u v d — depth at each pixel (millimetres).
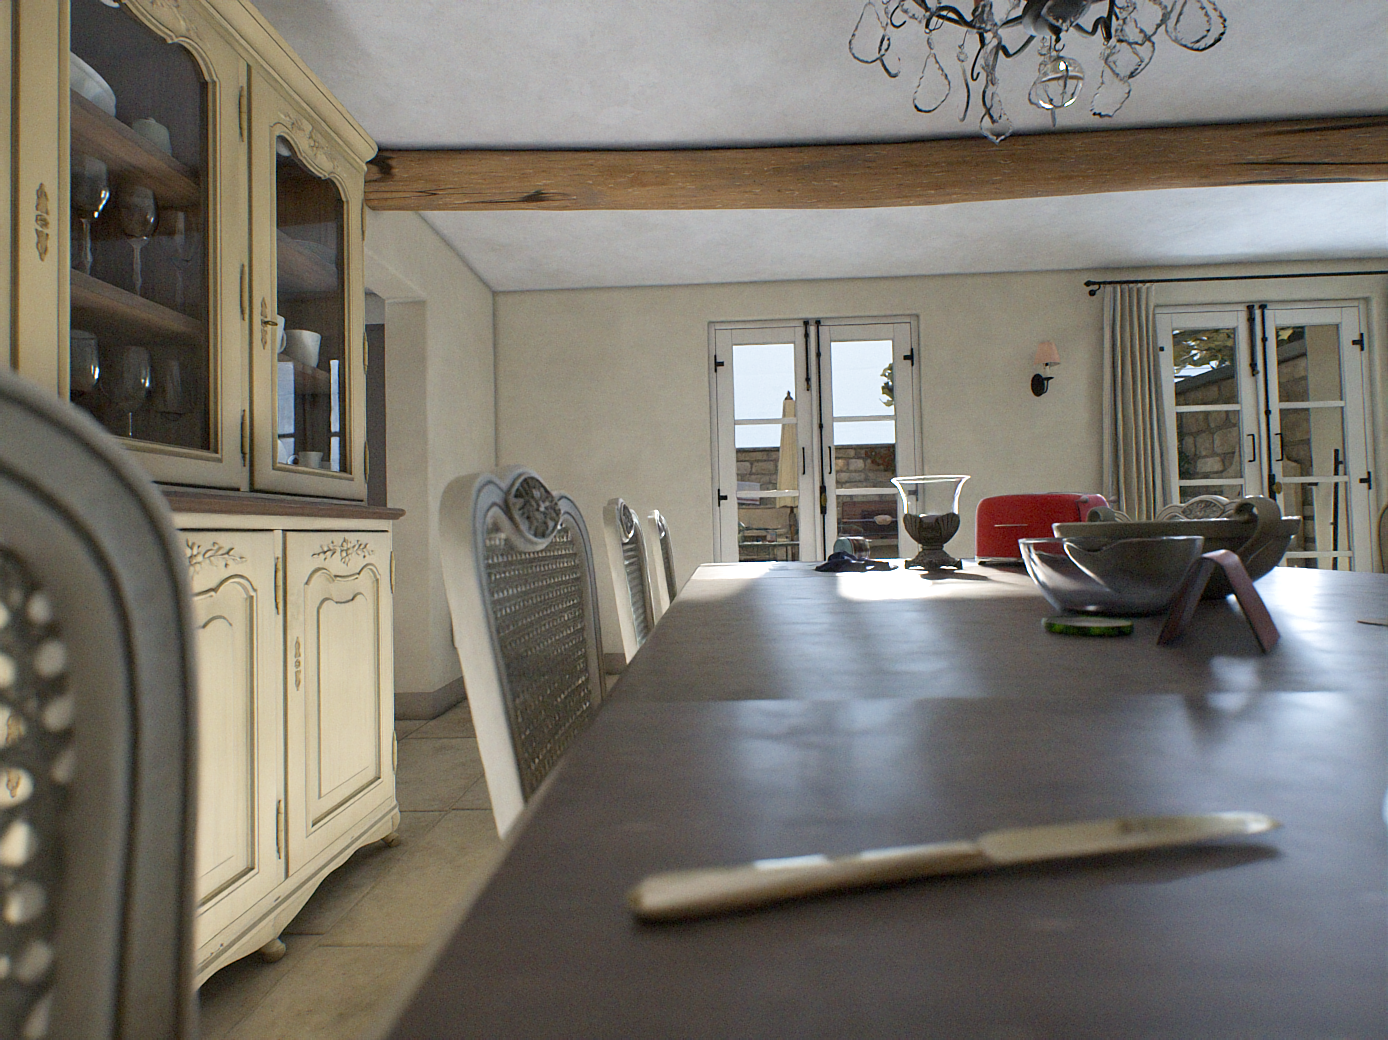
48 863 193
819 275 4212
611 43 2181
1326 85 2482
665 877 211
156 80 1483
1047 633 714
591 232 3537
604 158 2735
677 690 496
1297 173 2722
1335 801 272
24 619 199
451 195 2751
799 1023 157
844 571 1847
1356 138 2652
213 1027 1226
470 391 3905
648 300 4313
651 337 4306
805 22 2112
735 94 2451
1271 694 441
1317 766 311
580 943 190
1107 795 284
